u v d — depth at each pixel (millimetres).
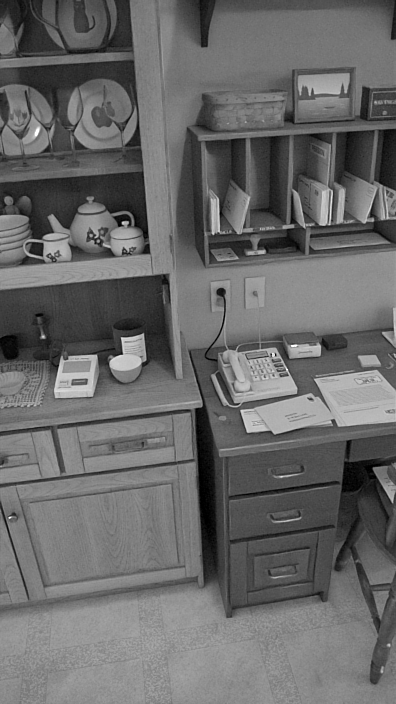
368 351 1909
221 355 1813
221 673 1715
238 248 1747
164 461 1655
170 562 1874
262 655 1760
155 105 1265
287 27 1538
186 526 1800
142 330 1670
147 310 1871
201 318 1938
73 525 1728
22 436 1538
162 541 1819
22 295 1779
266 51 1560
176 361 1623
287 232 1812
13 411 1545
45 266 1408
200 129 1542
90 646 1812
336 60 1598
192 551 1861
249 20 1516
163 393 1592
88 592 1956
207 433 1831
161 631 1849
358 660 1730
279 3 1506
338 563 1989
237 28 1521
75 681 1711
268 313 1968
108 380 1667
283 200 1612
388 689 1646
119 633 1849
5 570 1776
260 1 1497
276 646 1785
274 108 1474
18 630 1872
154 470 1666
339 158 1733
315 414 1586
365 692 1642
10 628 1879
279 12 1517
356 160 1653
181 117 1612
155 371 1700
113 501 1704
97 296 1820
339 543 2140
